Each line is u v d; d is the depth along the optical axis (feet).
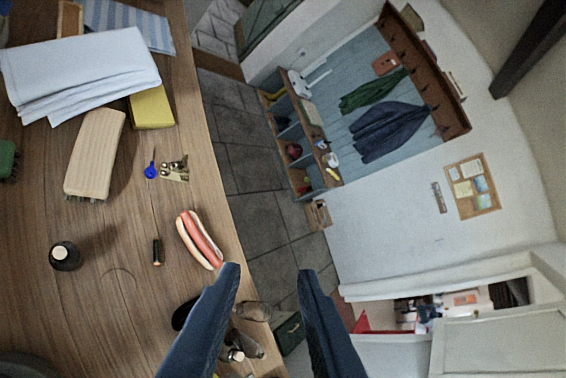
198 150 1.517
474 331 2.037
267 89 7.895
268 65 6.865
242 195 5.612
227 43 7.590
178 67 1.589
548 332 1.313
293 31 5.858
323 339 0.234
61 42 0.615
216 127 5.698
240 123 6.501
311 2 5.239
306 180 7.620
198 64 5.860
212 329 0.230
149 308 0.931
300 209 7.365
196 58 5.871
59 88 0.641
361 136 6.288
